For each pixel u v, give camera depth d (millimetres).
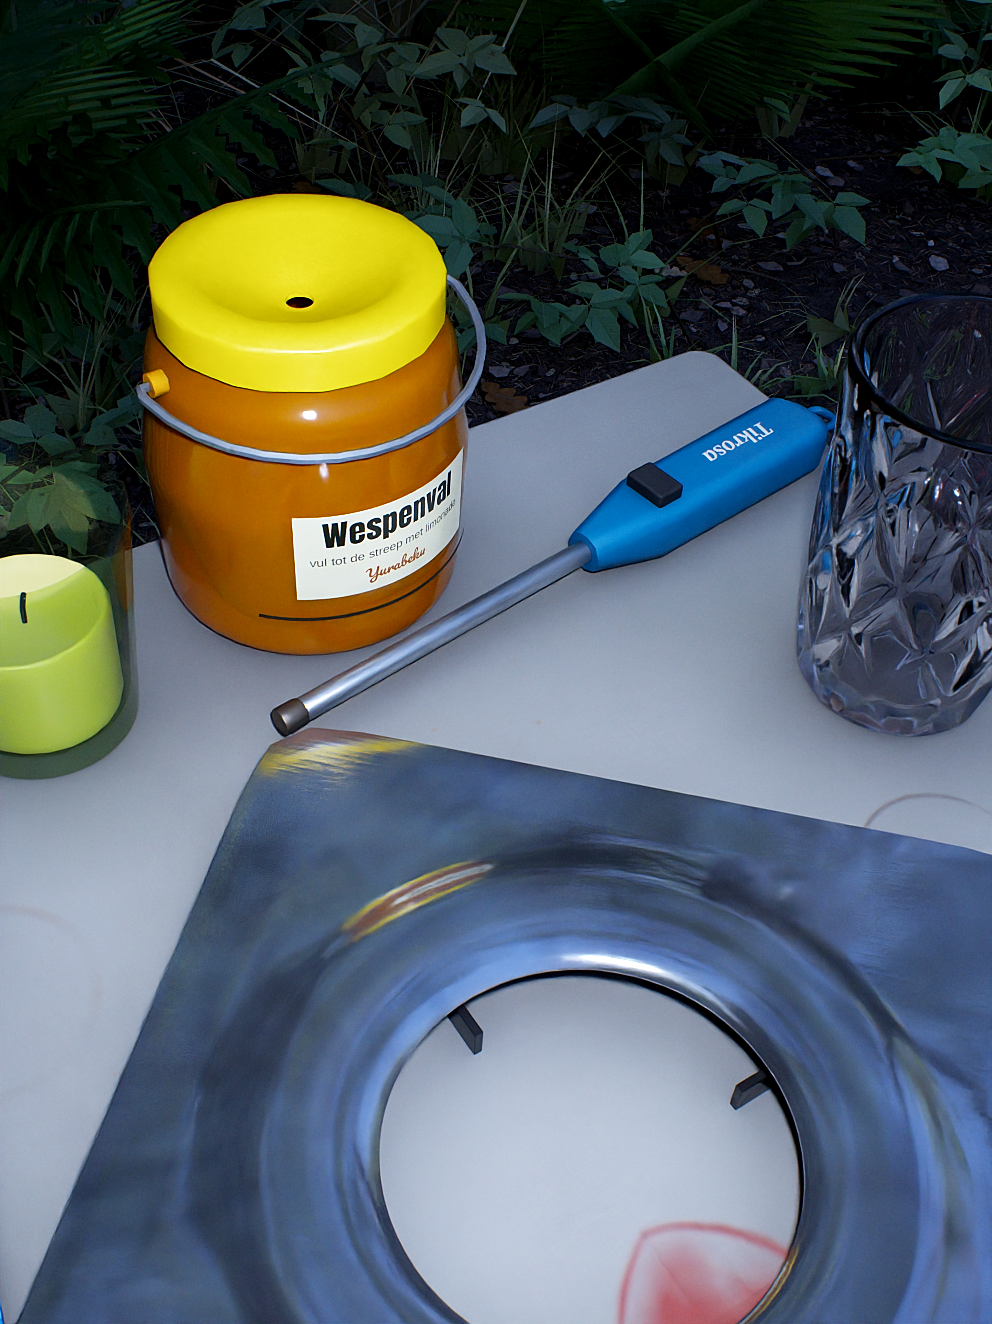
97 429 1649
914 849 441
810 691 523
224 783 484
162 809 475
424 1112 408
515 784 452
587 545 546
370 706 509
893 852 440
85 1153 396
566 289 2023
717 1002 400
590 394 636
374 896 423
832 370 2055
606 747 501
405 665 509
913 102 2563
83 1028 421
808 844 441
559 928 411
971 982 411
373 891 424
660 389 641
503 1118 408
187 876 458
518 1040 424
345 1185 358
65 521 1625
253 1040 387
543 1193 394
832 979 403
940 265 2282
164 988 399
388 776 453
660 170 2409
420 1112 408
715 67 2209
